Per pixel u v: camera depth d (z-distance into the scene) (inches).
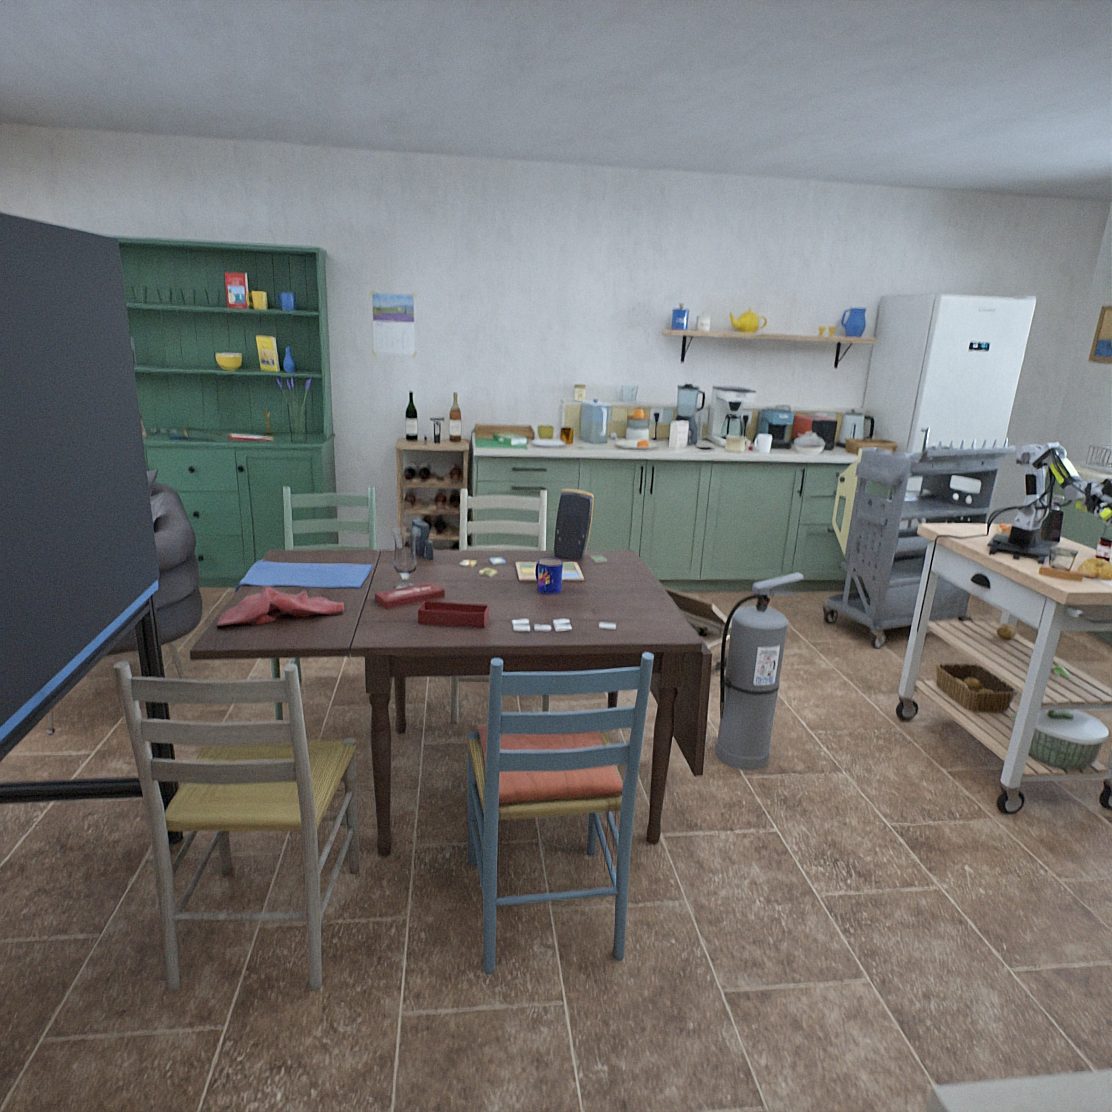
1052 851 99.38
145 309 172.51
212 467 168.55
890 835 101.11
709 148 153.66
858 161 159.49
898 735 126.24
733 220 183.01
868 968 79.89
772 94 115.97
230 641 81.66
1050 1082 30.44
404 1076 66.49
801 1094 66.46
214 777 66.78
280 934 80.89
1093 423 197.92
